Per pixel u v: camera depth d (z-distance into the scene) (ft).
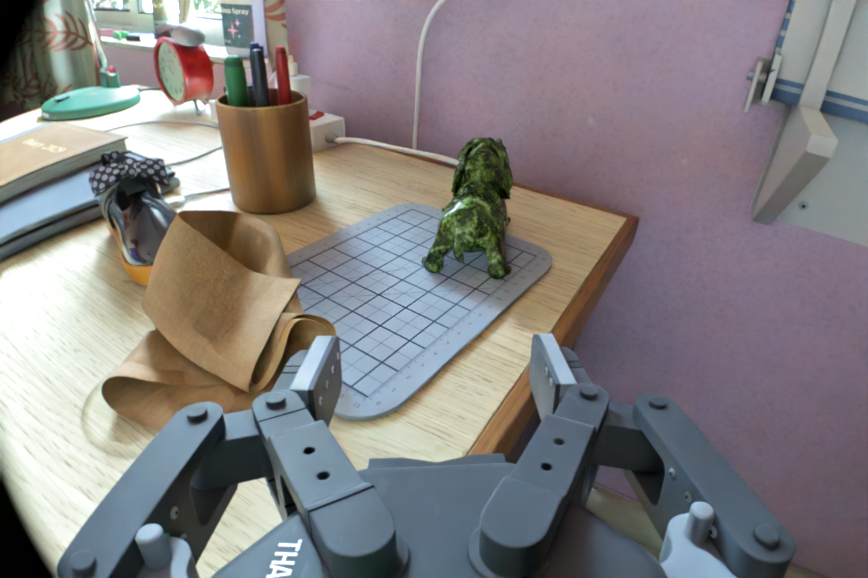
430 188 1.739
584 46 1.804
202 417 0.365
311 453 0.327
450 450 0.810
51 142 1.466
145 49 2.920
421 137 2.307
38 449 0.673
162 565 0.258
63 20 2.769
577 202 1.779
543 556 0.266
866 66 1.314
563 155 2.042
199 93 2.187
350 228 1.398
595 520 0.306
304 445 0.325
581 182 2.063
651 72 1.746
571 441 0.351
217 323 0.871
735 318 2.042
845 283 1.777
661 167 1.890
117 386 0.787
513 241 1.441
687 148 1.815
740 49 1.586
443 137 2.255
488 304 1.156
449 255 1.330
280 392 0.403
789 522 2.412
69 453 0.684
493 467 0.347
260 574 0.246
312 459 0.313
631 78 1.786
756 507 0.314
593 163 2.002
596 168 2.006
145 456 0.316
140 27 3.278
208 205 1.451
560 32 1.817
